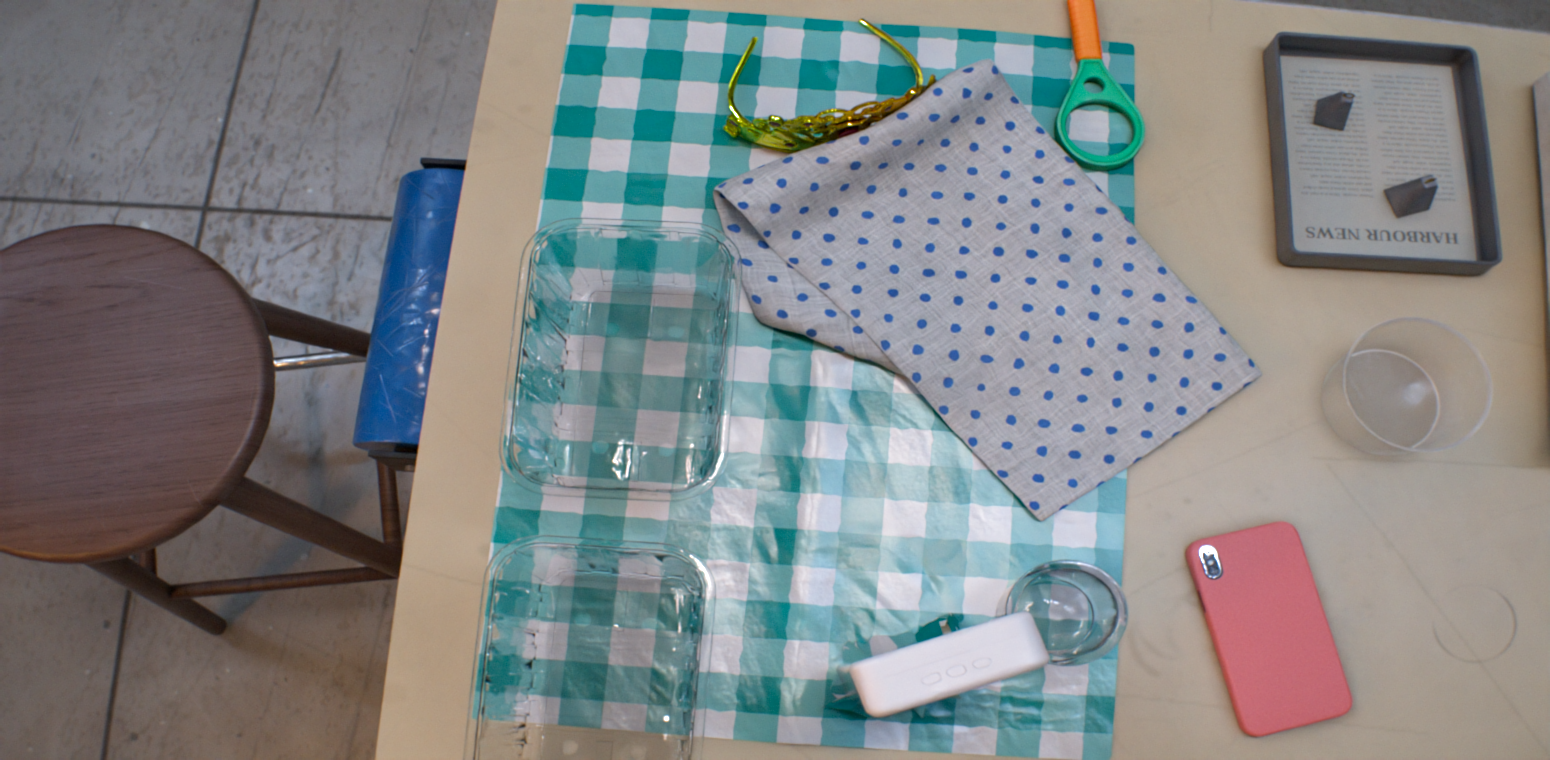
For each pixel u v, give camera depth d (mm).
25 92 1988
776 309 923
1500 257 925
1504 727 869
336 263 1916
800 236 941
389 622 1786
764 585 893
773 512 905
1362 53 989
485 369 931
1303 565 888
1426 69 992
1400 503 909
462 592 892
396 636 884
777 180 921
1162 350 926
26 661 1766
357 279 1910
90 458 1098
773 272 936
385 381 1069
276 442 1849
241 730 1747
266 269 1914
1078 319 923
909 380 929
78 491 1090
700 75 988
